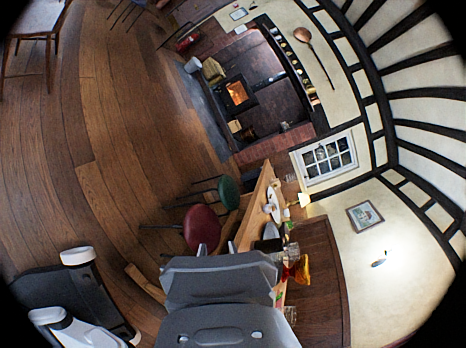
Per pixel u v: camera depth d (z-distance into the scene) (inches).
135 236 28.52
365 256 30.69
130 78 41.69
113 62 34.74
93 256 14.20
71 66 19.27
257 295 2.78
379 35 26.11
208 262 4.54
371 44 35.90
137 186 34.92
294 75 69.09
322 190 84.84
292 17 57.33
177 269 4.02
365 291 18.58
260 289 3.01
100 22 26.44
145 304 19.89
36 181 10.44
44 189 11.99
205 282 3.49
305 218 75.07
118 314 10.30
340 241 46.17
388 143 54.84
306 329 18.41
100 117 29.12
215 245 28.41
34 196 9.23
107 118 31.24
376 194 52.41
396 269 15.13
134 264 24.42
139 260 26.12
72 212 16.86
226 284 3.38
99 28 26.74
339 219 58.23
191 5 72.84
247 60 102.96
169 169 47.97
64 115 18.82
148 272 26.26
